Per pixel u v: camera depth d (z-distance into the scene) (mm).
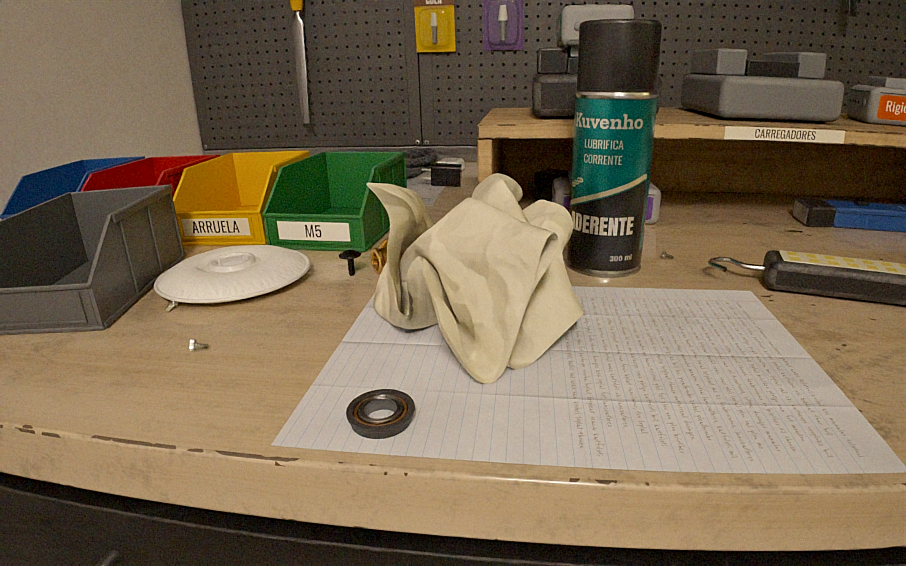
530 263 281
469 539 252
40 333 365
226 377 308
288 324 372
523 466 234
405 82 966
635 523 228
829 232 547
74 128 736
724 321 357
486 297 303
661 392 282
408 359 321
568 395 282
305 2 933
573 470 230
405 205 346
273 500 251
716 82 527
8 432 263
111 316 377
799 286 390
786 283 394
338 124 1011
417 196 377
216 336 357
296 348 340
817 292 387
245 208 686
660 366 306
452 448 245
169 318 386
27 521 285
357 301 407
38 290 350
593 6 518
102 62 781
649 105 393
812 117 507
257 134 1038
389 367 313
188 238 549
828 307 374
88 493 278
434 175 790
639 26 367
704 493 217
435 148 1009
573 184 437
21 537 294
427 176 875
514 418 264
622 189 411
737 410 264
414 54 945
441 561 245
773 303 384
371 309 390
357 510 246
